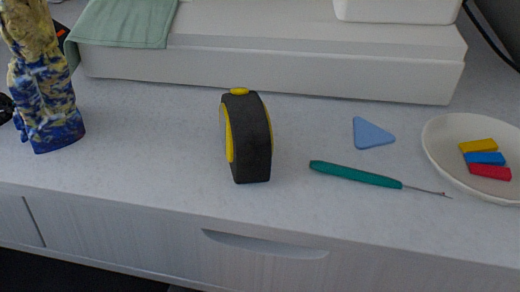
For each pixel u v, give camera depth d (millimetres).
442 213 346
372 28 424
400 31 415
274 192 381
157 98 496
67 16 669
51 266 647
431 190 363
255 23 457
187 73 487
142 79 512
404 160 389
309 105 457
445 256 321
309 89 455
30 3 391
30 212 467
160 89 507
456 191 360
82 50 510
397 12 414
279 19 457
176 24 476
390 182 366
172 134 450
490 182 358
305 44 428
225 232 407
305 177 389
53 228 469
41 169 436
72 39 480
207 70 477
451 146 390
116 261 475
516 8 495
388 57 412
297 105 459
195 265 434
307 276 392
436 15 405
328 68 434
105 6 522
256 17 466
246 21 462
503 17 521
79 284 620
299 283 403
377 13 419
